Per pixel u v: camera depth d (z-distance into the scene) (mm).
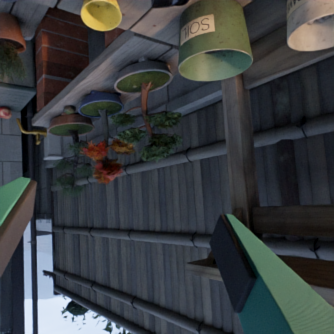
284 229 605
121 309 1579
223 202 1036
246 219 658
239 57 595
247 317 86
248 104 698
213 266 576
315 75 795
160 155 826
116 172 985
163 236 1272
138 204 1450
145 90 846
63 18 1331
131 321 1503
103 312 1704
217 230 112
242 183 666
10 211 83
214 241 113
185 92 1144
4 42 1221
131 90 896
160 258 1318
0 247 73
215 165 1065
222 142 1022
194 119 1150
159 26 590
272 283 82
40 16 1240
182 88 1157
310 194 806
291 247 825
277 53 625
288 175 839
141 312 1436
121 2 515
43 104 1246
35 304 2274
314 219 558
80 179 1961
